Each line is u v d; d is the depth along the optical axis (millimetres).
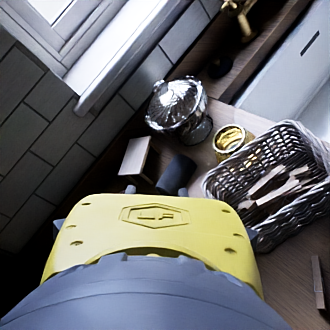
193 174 743
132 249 121
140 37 766
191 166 731
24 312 68
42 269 864
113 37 826
